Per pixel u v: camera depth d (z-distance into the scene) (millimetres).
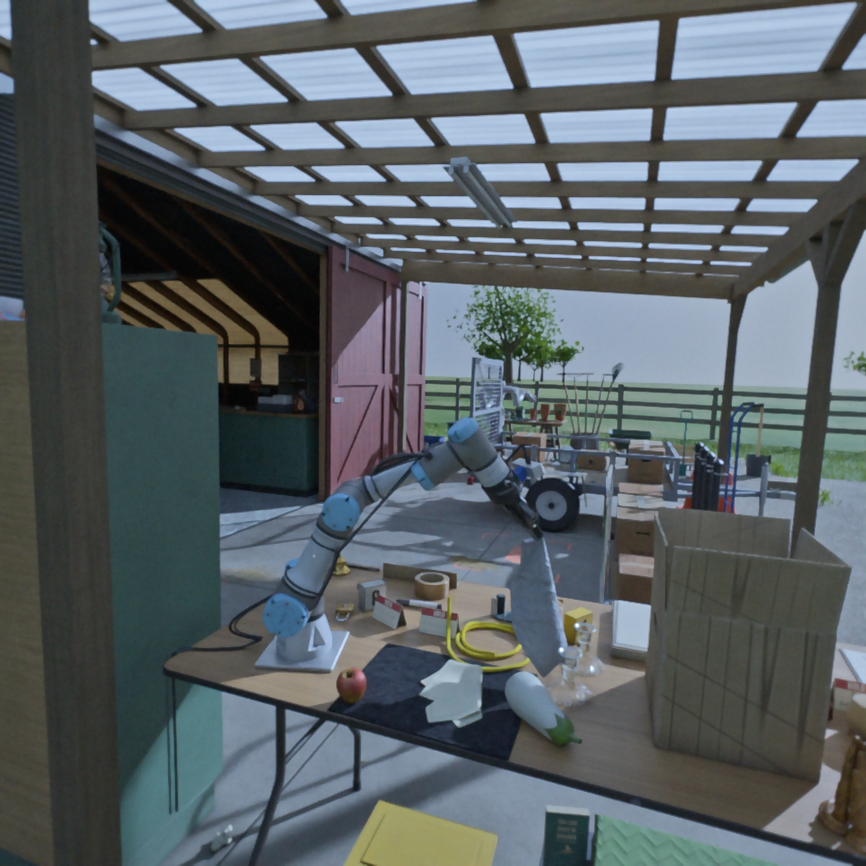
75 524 1067
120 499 1336
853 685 1113
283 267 6560
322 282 5645
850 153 2561
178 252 6599
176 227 6065
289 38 2154
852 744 793
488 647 1329
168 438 1464
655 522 1151
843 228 2719
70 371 1037
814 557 1009
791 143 2636
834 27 1920
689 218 3889
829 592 861
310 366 7721
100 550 1122
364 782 1866
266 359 8554
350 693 1055
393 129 3171
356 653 1282
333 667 1210
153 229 6180
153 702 1475
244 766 1924
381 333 6776
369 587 1504
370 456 6712
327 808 1750
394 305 7085
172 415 1471
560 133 2991
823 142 2593
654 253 5090
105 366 1275
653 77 2342
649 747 984
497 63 2385
